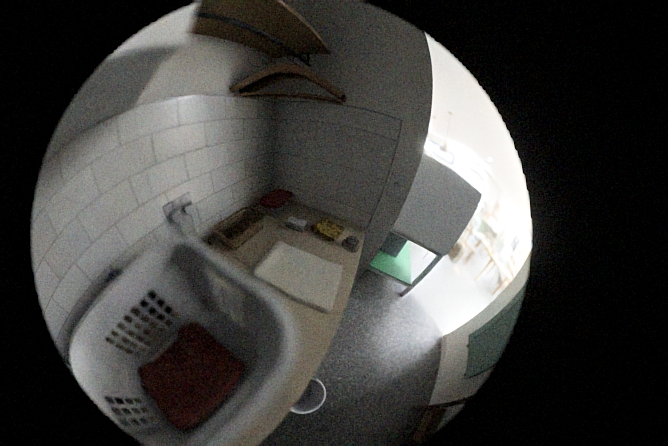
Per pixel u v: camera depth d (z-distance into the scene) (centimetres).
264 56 35.7
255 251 60.9
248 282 22.6
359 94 39.3
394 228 104.8
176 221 43.7
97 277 21.2
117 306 17.5
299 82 47.3
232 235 66.6
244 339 35.0
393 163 50.3
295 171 80.5
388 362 80.7
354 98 41.8
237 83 35.3
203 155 45.3
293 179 84.3
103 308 13.9
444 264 163.5
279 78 38.7
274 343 19.8
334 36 20.3
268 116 62.0
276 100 59.1
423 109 26.4
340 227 71.7
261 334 27.2
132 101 12.0
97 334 10.3
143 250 37.4
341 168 65.8
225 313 37.6
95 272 20.5
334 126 54.8
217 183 57.1
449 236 71.1
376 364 82.3
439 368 50.6
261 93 38.8
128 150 21.7
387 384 64.0
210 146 45.8
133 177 26.8
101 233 21.7
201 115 35.7
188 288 34.7
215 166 52.3
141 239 35.7
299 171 79.2
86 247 17.0
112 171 19.9
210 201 57.9
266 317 22.4
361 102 41.4
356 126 49.5
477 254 177.2
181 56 14.3
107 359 10.0
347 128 52.3
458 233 63.7
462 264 158.3
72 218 11.0
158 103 21.2
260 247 62.8
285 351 15.1
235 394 20.8
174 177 39.4
